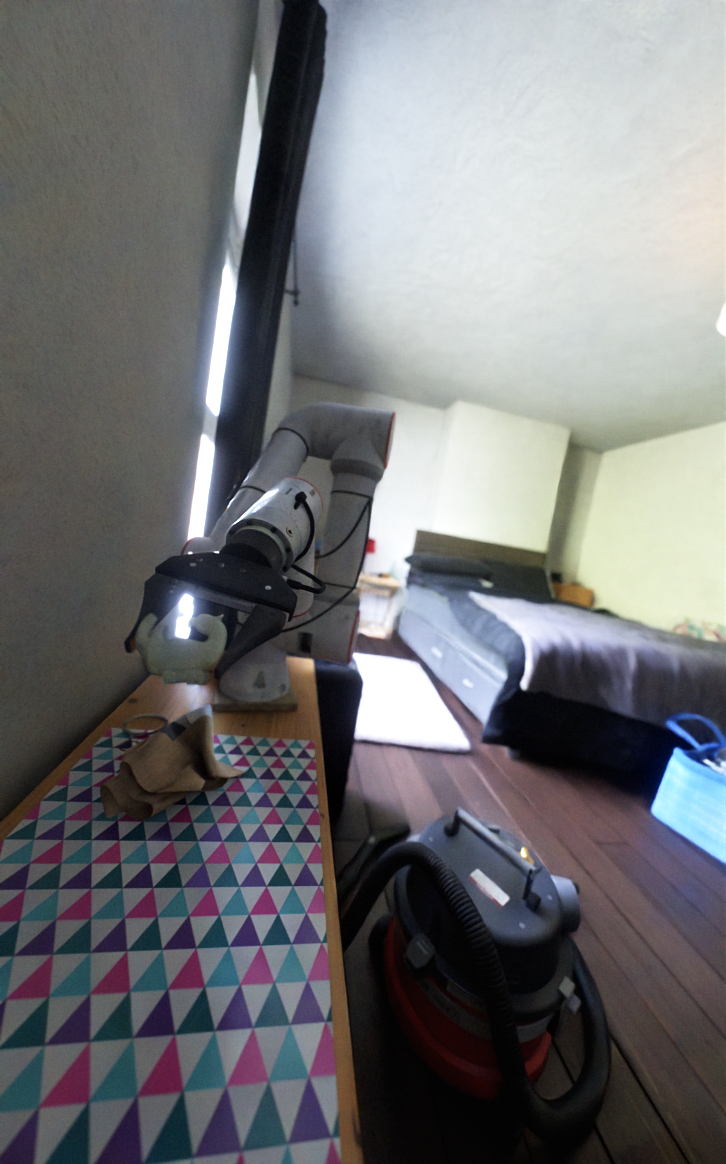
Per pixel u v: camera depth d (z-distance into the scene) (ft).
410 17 3.489
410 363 10.033
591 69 3.627
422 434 12.949
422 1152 1.887
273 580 1.162
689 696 5.849
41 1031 0.829
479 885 2.293
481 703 6.586
